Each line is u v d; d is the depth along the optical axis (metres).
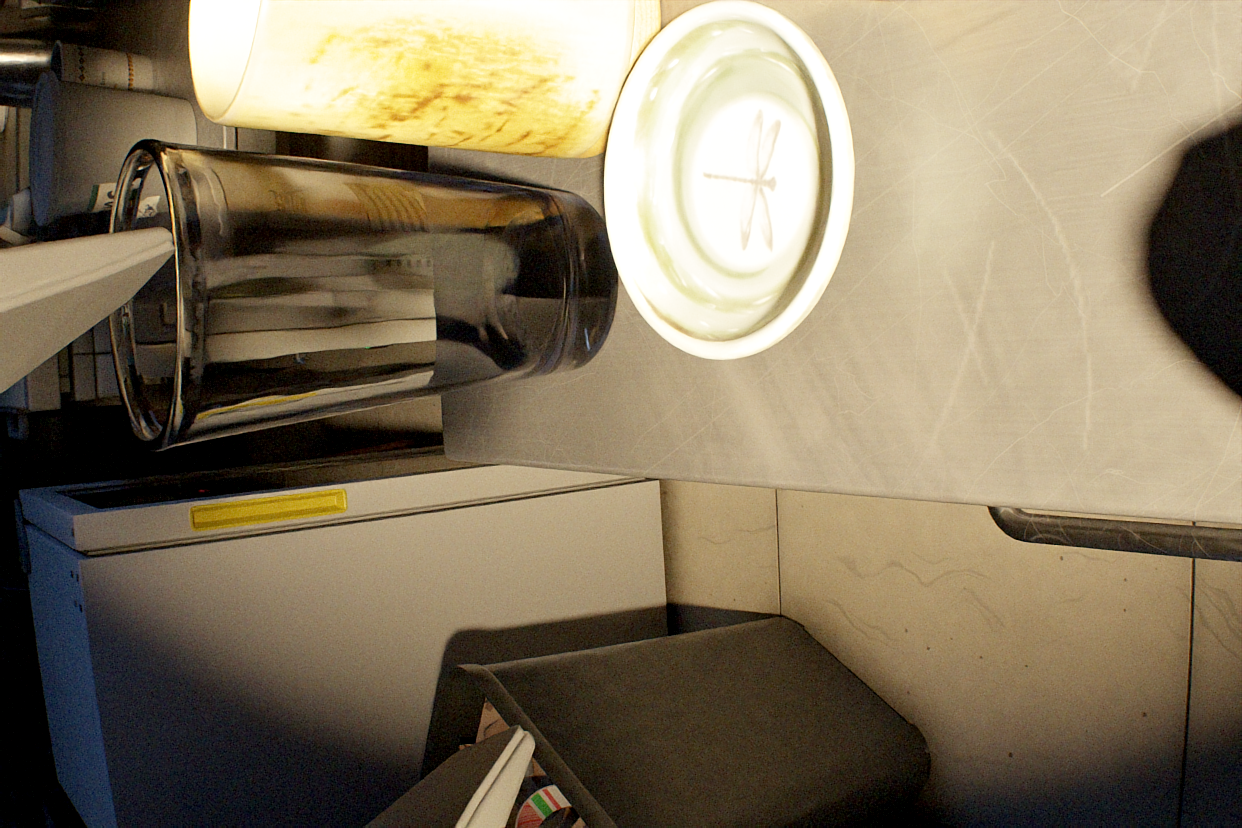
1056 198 0.245
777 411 0.324
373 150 1.653
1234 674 1.011
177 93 0.940
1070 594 1.167
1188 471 0.224
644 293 0.333
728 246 0.322
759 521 1.554
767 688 1.337
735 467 0.339
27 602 2.116
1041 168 0.248
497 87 0.323
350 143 1.630
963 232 0.267
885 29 0.280
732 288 0.320
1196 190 0.217
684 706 1.265
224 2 0.332
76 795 1.446
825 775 1.217
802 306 0.282
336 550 1.389
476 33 0.309
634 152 0.338
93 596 1.205
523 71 0.323
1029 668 1.215
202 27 0.328
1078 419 0.246
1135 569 1.101
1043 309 0.251
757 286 0.312
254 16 0.339
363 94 0.305
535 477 1.565
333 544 1.386
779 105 0.301
